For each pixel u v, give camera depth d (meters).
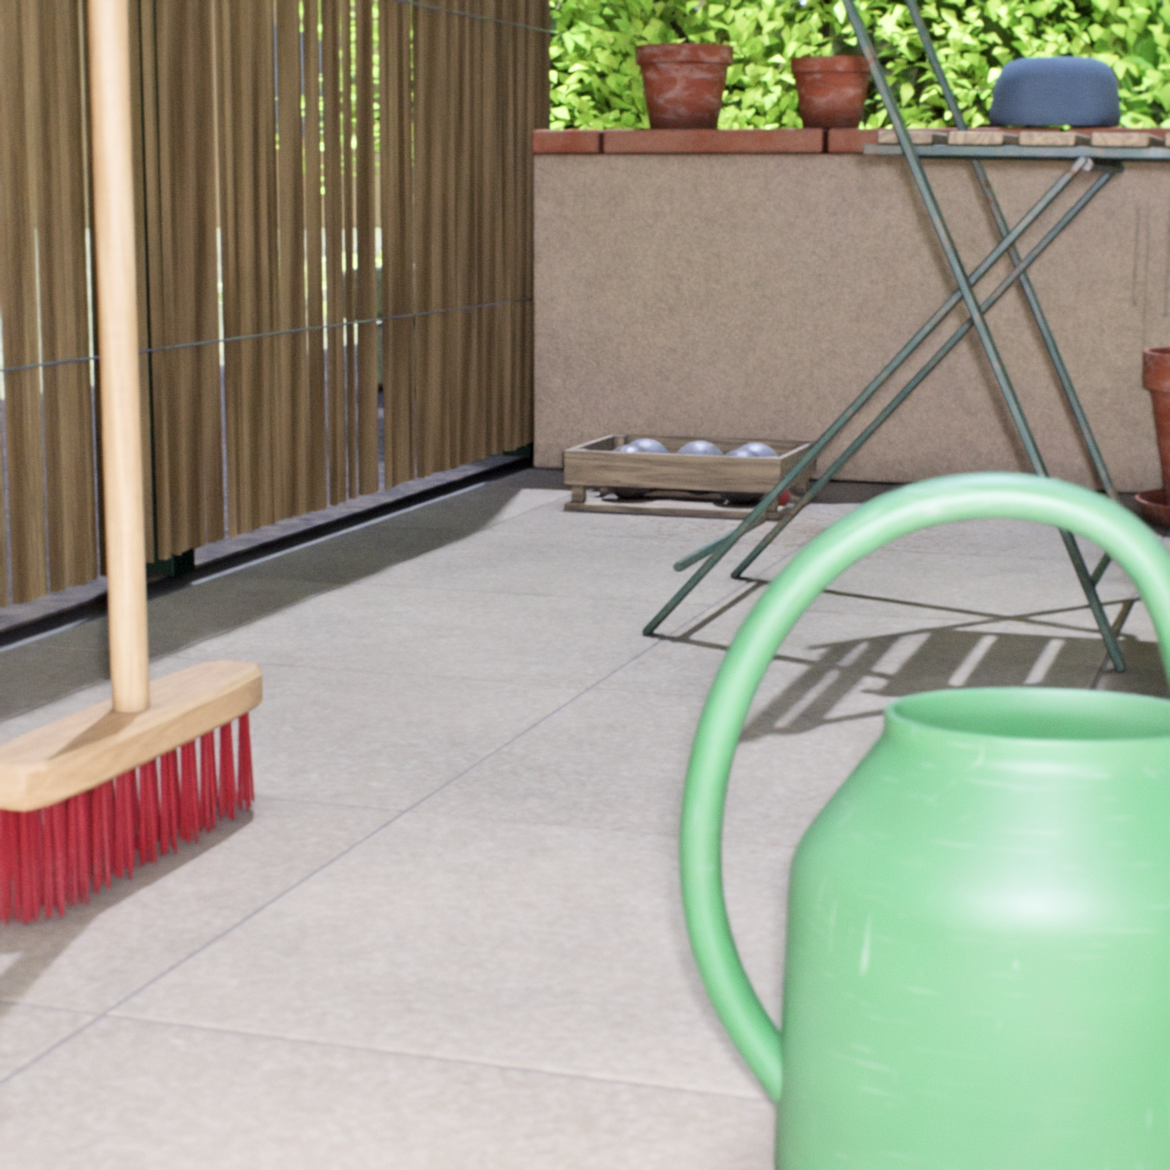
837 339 3.200
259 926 1.267
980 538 2.693
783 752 1.664
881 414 2.329
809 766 1.623
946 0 3.679
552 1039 1.100
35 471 2.117
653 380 3.294
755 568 2.475
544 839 1.439
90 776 1.290
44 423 2.131
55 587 2.156
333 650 2.029
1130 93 3.562
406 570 2.457
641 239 3.265
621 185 3.260
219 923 1.273
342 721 1.758
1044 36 3.519
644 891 1.333
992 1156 0.864
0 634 2.173
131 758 1.332
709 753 0.913
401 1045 1.091
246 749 1.496
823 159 3.164
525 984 1.176
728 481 2.867
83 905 1.304
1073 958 0.846
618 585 2.366
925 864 0.865
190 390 2.392
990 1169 0.865
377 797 1.538
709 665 1.970
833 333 3.200
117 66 1.310
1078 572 1.940
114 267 1.329
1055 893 0.847
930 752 0.881
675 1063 1.070
